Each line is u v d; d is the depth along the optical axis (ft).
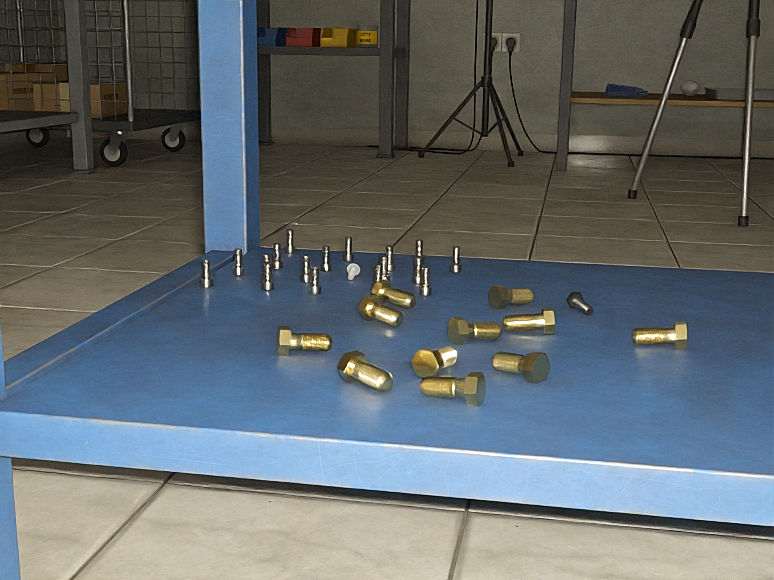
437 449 1.899
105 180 10.622
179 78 13.528
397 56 13.383
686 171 12.208
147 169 11.613
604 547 2.919
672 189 10.583
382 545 2.911
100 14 15.010
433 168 12.127
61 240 7.350
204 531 2.979
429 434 1.962
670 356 2.490
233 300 2.974
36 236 7.487
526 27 13.962
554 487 1.873
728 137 13.818
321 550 2.877
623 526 3.061
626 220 8.592
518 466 1.876
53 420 2.032
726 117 13.763
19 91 11.962
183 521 3.040
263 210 8.831
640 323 2.788
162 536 2.945
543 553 2.879
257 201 3.773
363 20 14.339
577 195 10.038
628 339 2.631
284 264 3.476
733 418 2.073
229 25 3.506
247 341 2.563
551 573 2.769
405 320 2.783
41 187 10.035
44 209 8.709
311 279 3.055
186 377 2.278
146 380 2.253
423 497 3.227
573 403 2.147
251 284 3.177
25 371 2.303
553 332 2.659
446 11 14.105
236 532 2.976
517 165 12.576
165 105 15.154
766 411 2.116
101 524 3.013
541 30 13.936
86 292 5.823
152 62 13.543
